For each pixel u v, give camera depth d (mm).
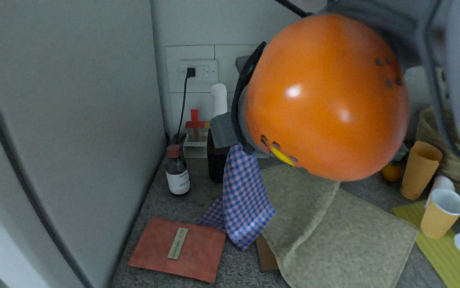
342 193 658
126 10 518
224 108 606
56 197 332
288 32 186
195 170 751
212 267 478
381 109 143
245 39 746
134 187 626
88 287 411
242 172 507
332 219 580
